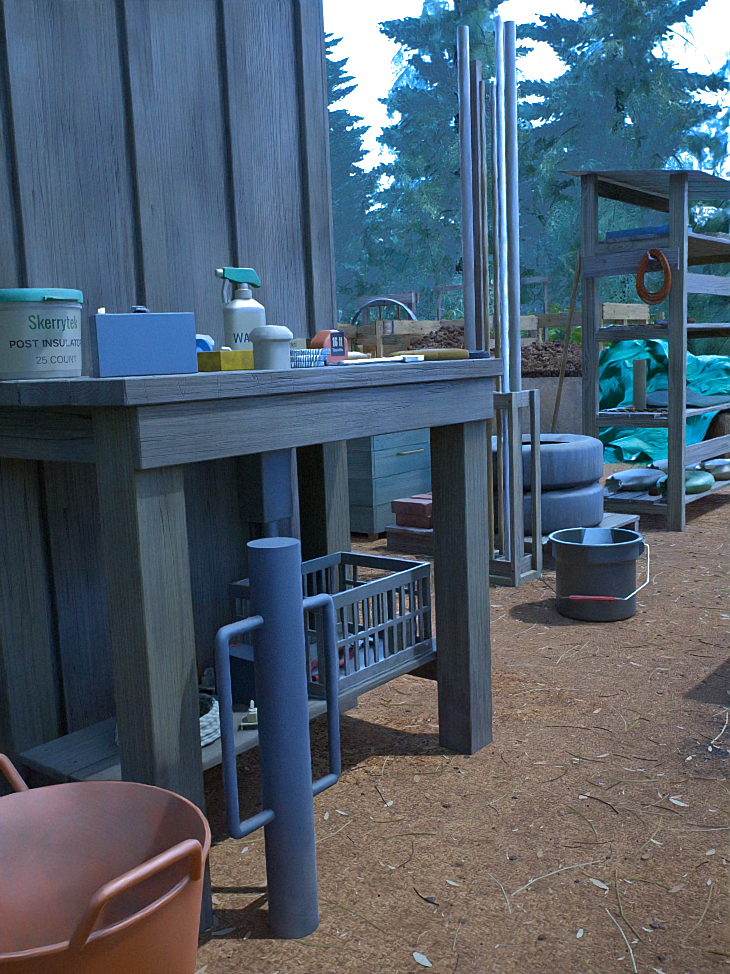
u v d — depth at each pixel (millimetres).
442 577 2025
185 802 1258
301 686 1382
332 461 2223
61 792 1323
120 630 1362
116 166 1885
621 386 7817
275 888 1417
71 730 1861
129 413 1282
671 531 4364
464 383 1894
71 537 1835
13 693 1605
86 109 1824
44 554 1810
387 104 25961
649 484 4697
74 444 1415
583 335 4523
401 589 1971
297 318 2323
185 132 2017
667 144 20598
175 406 1318
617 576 2956
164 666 1355
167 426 1309
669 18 21800
